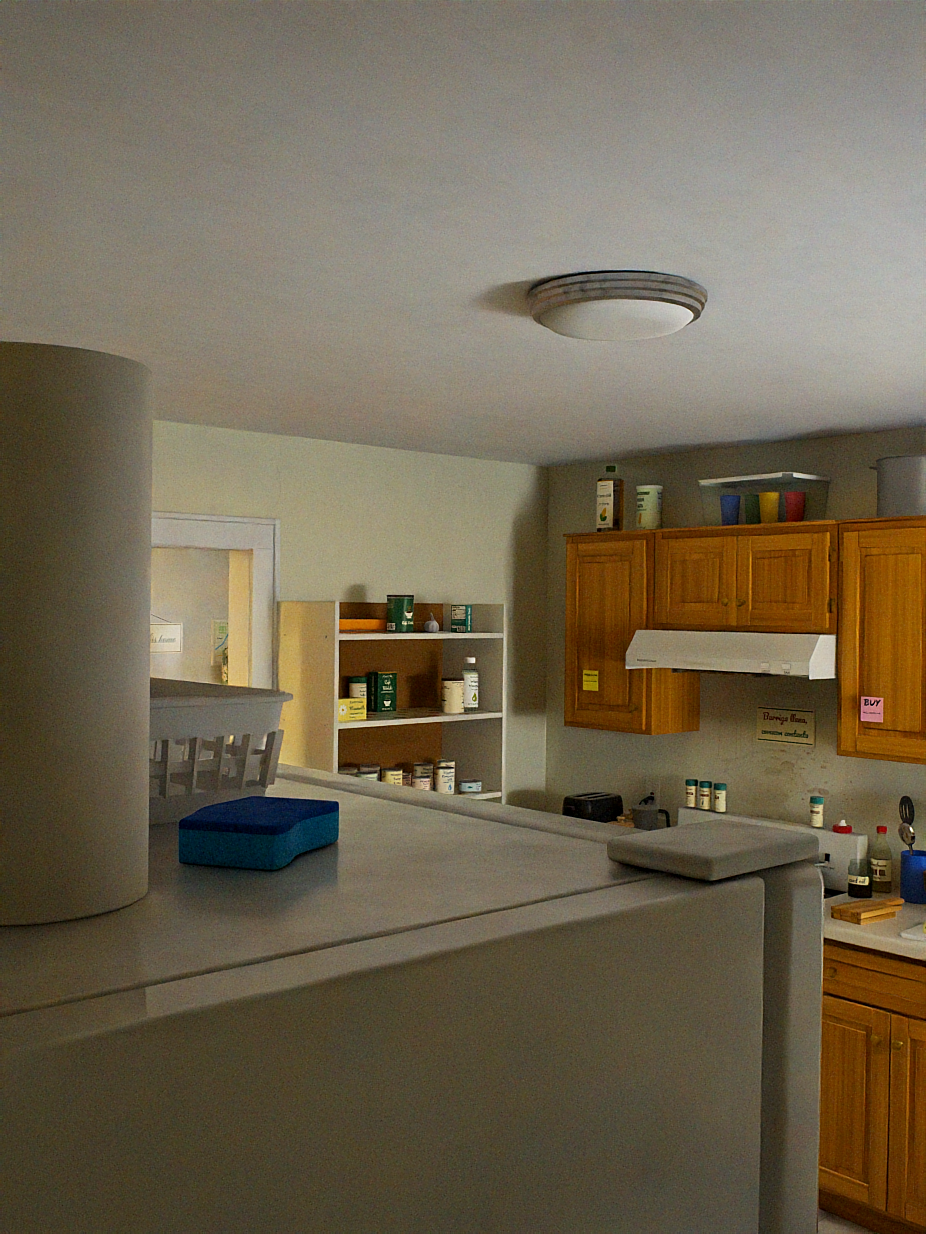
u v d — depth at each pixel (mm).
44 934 568
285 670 4314
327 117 1530
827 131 1554
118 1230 443
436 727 4856
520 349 2902
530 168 1702
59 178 1757
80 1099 433
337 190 1801
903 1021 3418
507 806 953
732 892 690
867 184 1746
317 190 1802
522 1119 580
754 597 4157
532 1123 585
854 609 3864
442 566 4915
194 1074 463
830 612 3946
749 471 4534
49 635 587
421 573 4842
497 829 854
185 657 6407
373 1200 521
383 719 4270
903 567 3741
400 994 530
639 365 3076
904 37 1294
